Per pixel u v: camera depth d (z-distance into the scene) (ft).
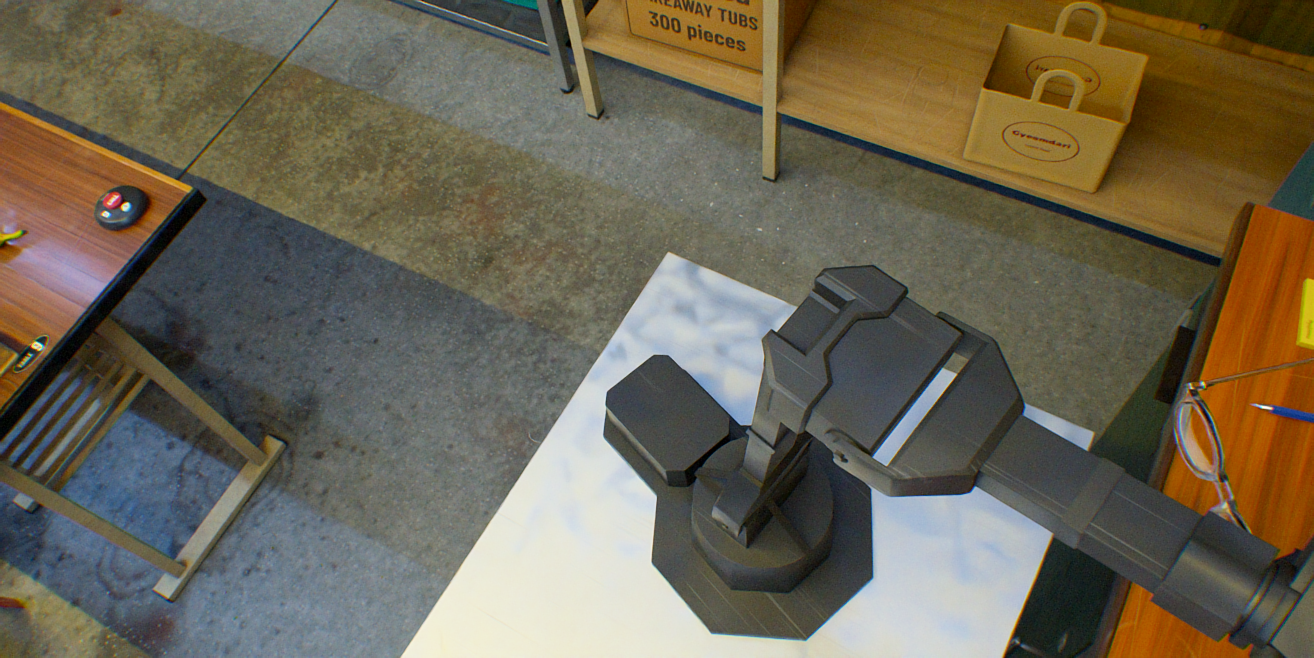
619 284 7.052
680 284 3.608
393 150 7.860
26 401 4.259
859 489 3.142
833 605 2.980
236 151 8.021
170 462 6.737
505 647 3.050
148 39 8.759
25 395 4.243
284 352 7.064
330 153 7.911
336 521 6.410
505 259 7.255
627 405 3.201
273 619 6.144
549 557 3.170
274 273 7.403
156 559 5.987
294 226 7.596
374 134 7.960
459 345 6.945
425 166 7.750
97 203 4.612
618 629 3.040
